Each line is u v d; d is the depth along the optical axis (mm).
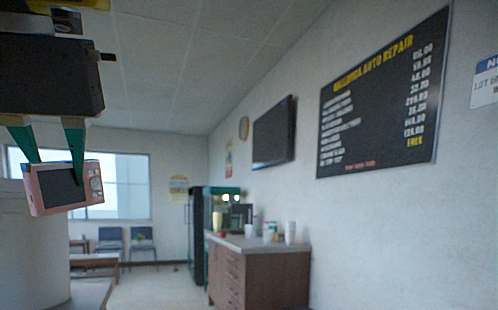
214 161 5520
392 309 1598
